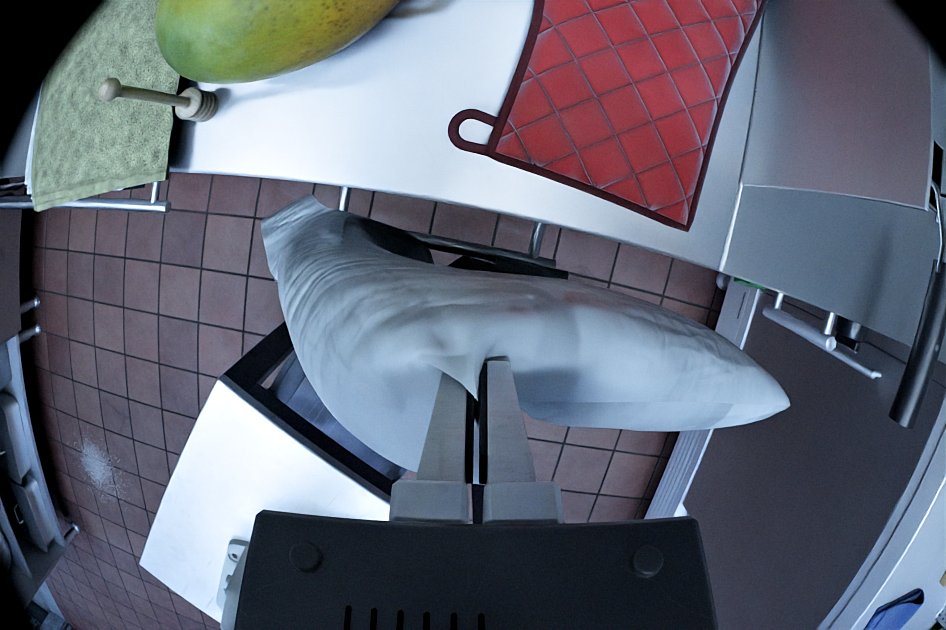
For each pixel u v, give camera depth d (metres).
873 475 0.545
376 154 0.257
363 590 0.079
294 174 0.256
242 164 0.250
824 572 0.590
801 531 0.678
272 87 0.236
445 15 0.230
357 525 0.088
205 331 1.177
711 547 0.938
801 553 0.661
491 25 0.234
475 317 0.147
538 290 0.178
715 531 0.940
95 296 1.103
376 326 0.160
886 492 0.509
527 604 0.079
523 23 0.234
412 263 0.233
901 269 0.299
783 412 0.807
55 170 0.207
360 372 0.161
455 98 0.249
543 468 1.377
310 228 0.333
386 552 0.084
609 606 0.078
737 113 0.257
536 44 0.224
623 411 0.181
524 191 0.270
